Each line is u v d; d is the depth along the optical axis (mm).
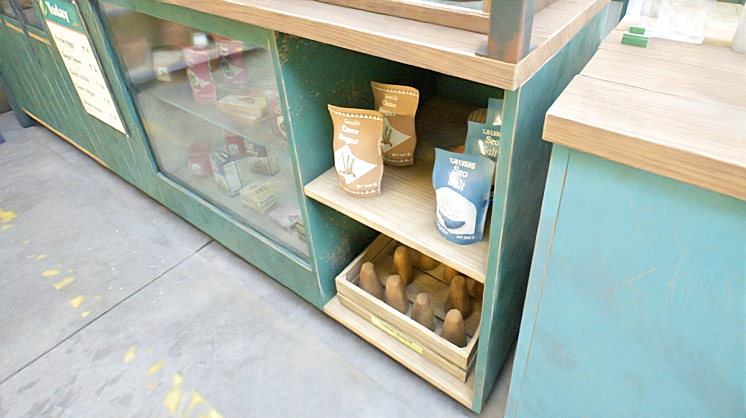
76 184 1600
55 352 1019
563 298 571
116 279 1215
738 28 663
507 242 641
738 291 434
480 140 783
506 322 826
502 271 665
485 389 816
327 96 839
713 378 494
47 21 1224
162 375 978
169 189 1278
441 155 694
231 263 1279
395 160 913
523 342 655
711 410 515
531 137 598
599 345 571
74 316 1107
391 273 1078
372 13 632
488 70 473
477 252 701
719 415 511
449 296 981
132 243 1341
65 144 1848
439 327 970
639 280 493
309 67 776
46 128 1966
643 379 553
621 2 1698
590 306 551
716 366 485
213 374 983
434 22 581
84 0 1042
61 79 1409
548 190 511
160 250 1318
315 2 687
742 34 651
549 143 730
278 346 1048
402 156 909
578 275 540
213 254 1309
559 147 478
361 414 916
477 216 691
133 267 1255
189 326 1090
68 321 1093
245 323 1102
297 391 954
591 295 542
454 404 939
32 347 1029
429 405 936
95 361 1003
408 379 985
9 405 913
